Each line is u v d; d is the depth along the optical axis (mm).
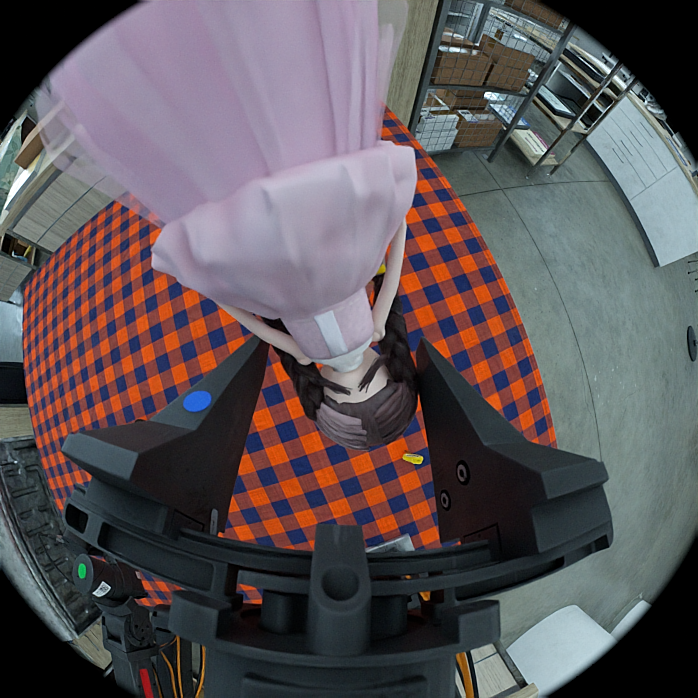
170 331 417
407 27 395
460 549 52
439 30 400
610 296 1208
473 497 65
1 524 209
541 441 392
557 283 1213
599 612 868
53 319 424
